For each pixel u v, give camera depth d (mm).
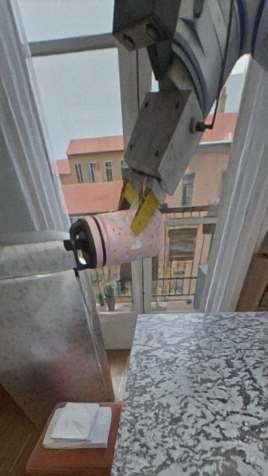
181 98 237
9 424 1393
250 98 925
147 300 1660
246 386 478
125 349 2057
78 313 898
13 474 1123
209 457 349
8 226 1267
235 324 720
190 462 344
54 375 1059
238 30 218
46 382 1066
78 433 719
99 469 706
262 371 517
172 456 354
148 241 356
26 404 1102
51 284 774
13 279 712
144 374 530
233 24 214
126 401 460
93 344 1058
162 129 259
